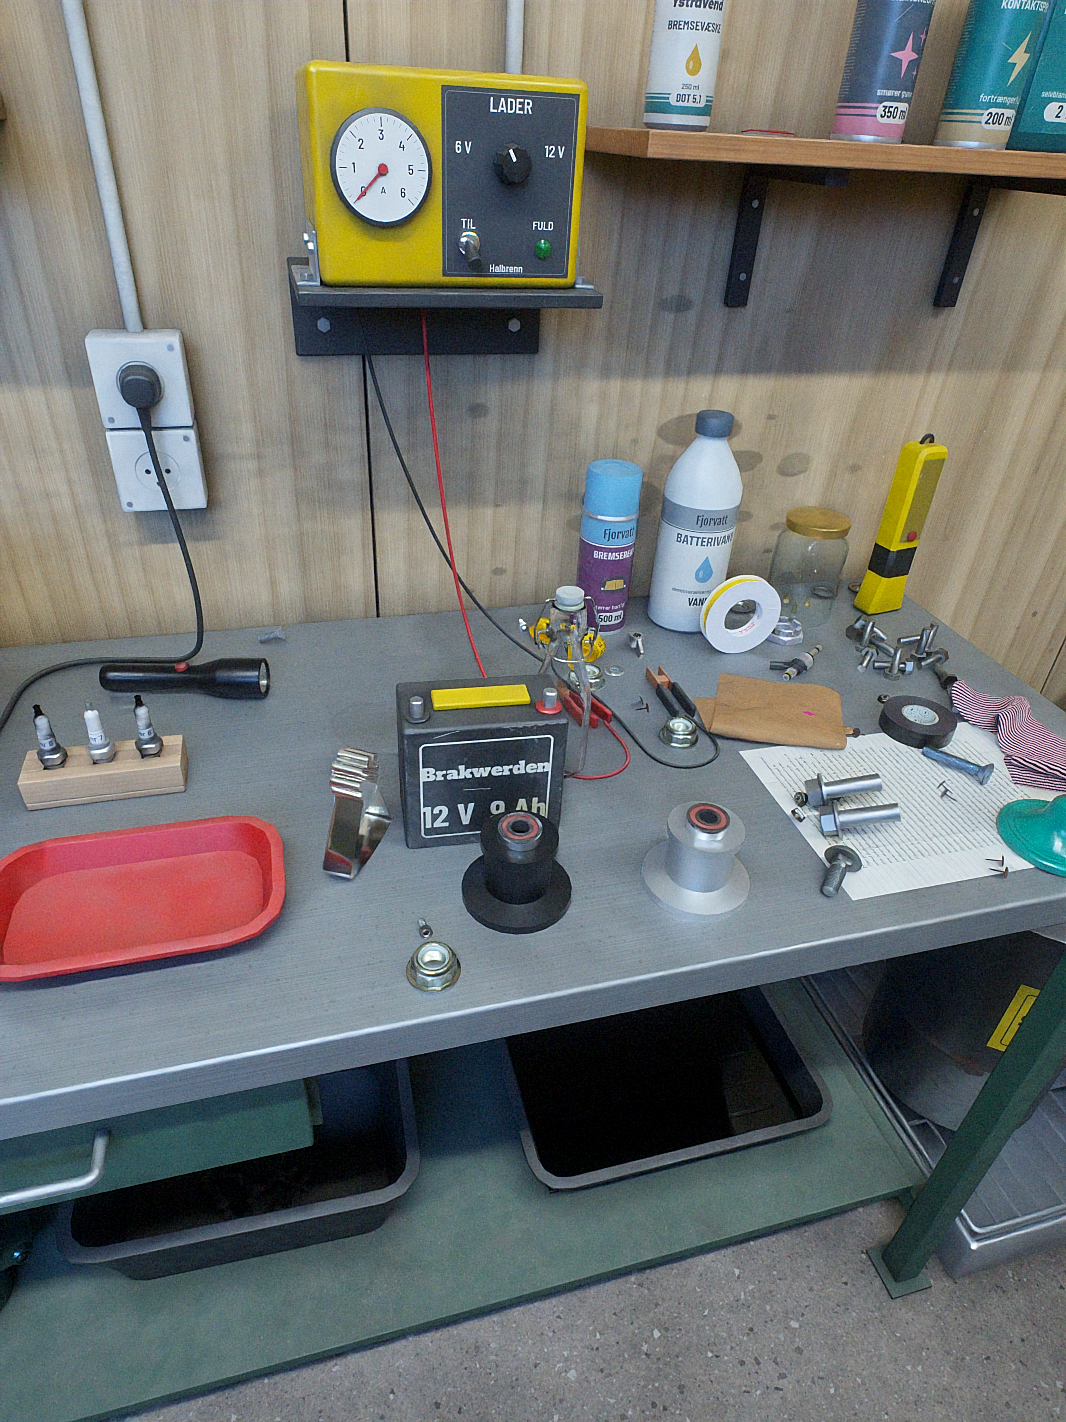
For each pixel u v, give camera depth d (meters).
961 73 0.805
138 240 0.811
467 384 0.964
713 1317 1.262
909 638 1.087
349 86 0.639
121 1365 1.014
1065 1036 0.968
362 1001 0.616
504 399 0.984
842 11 0.857
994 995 1.239
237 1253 1.087
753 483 1.130
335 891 0.701
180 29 0.736
